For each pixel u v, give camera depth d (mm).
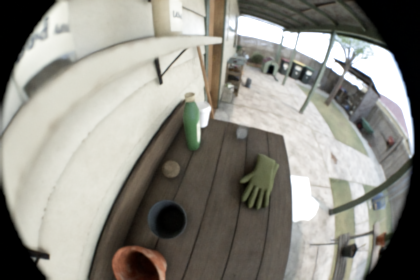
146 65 288
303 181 1259
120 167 290
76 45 72
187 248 285
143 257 241
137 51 55
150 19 199
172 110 558
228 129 627
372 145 1650
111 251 198
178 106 573
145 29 206
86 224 155
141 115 347
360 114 2146
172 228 321
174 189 417
